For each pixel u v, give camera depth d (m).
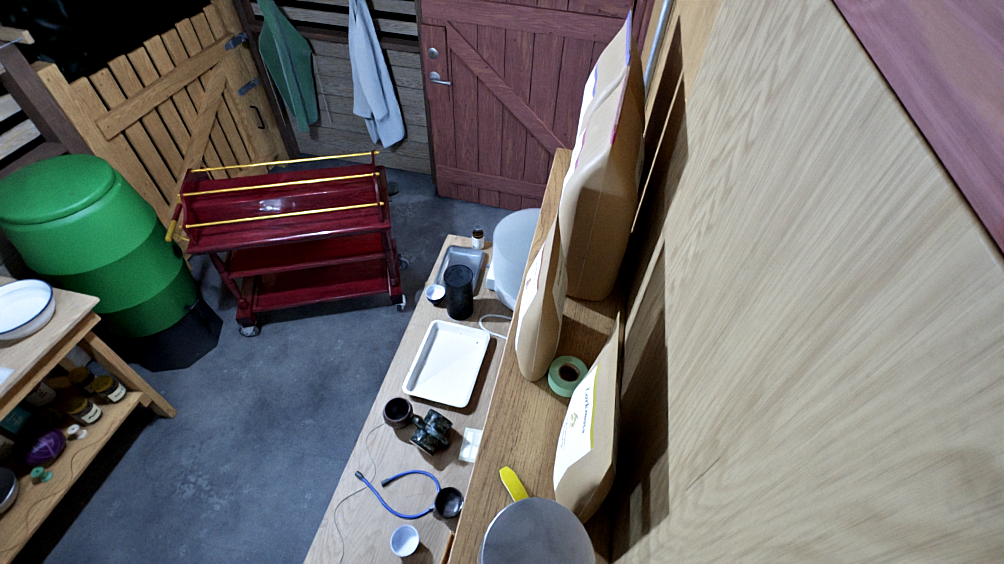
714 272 0.349
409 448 1.431
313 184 2.247
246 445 2.297
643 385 0.519
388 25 2.940
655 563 0.358
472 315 1.768
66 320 1.719
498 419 0.618
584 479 0.436
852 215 0.190
